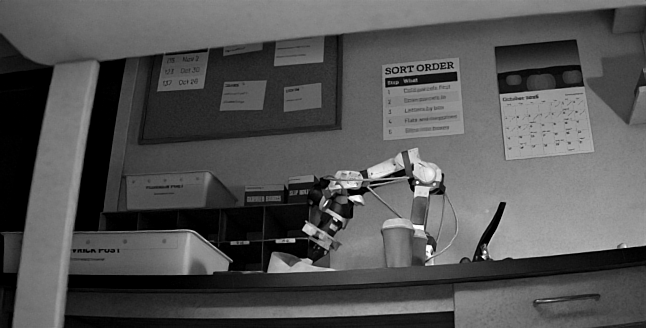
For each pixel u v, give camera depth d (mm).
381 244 2329
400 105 2555
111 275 1555
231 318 1519
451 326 1978
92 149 5566
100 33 609
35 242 562
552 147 2399
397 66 2630
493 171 2394
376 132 2521
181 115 2651
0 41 2996
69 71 641
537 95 2496
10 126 5142
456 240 2301
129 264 1606
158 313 1543
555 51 2566
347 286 1496
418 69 2612
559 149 2392
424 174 1939
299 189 2248
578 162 2365
